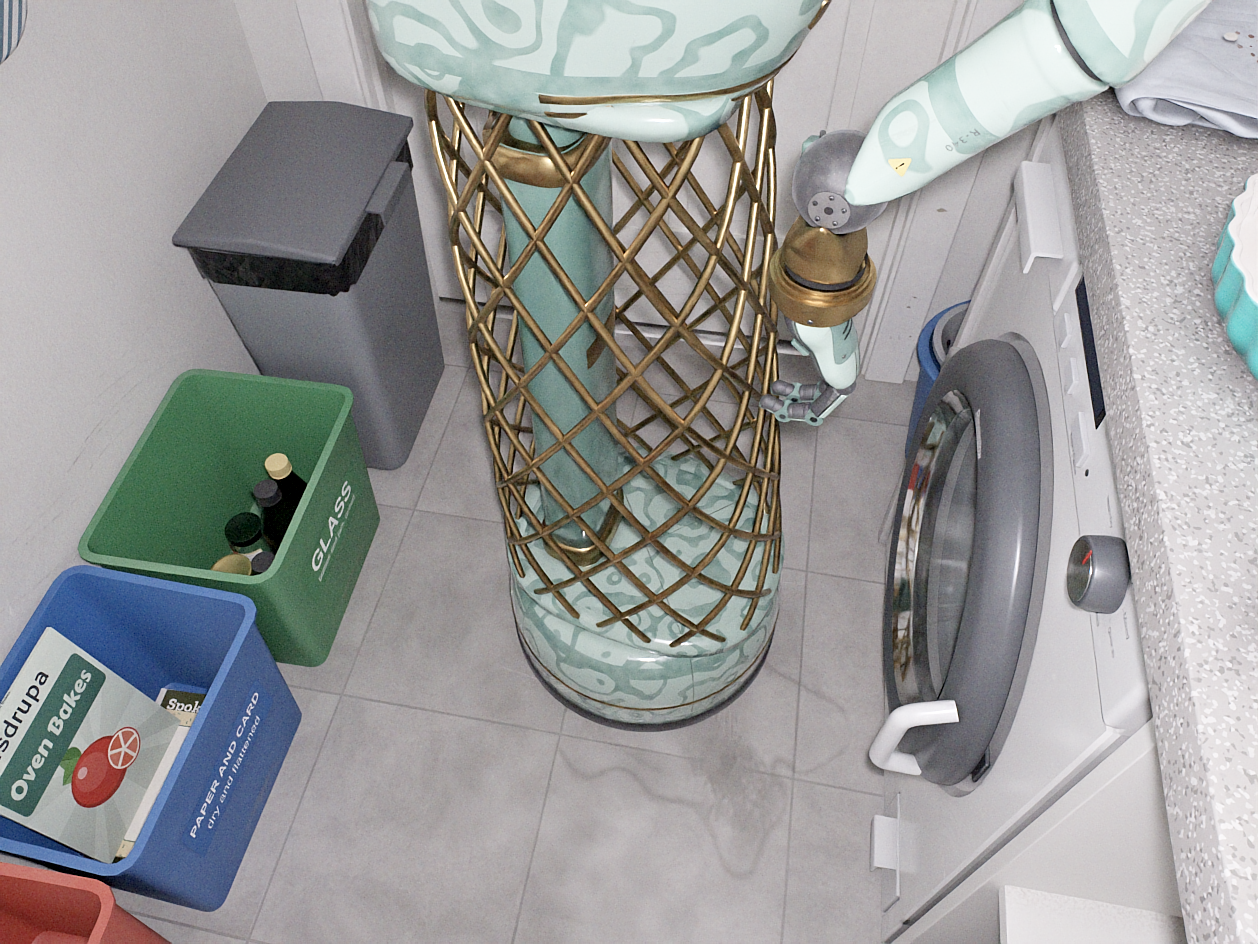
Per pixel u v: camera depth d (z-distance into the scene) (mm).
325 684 1385
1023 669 801
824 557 1498
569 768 1302
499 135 705
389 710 1358
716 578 1271
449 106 708
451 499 1580
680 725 1317
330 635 1404
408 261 1474
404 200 1416
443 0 612
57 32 1049
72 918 1083
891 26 1281
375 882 1219
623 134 661
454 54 643
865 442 1638
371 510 1501
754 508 1319
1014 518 768
